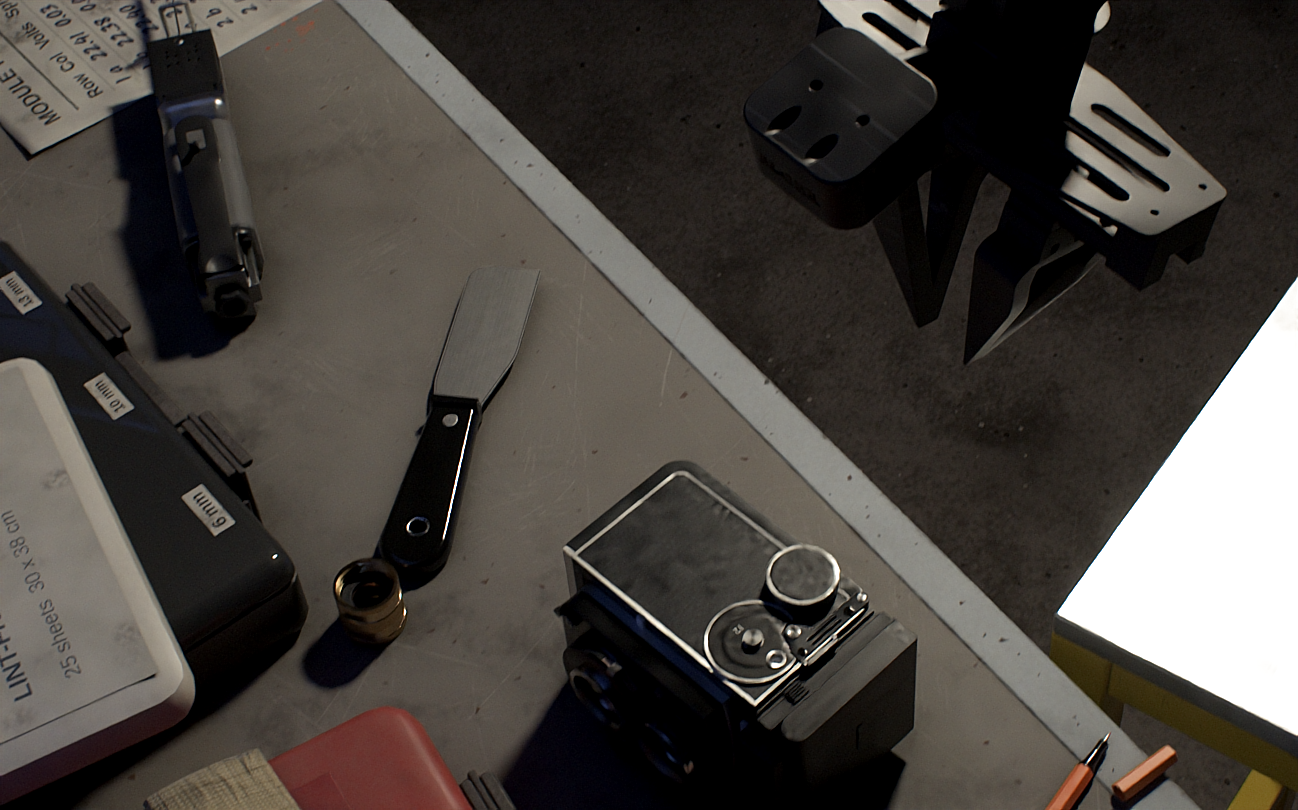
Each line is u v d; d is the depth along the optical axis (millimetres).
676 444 1105
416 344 1160
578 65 2640
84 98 1302
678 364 1139
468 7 2723
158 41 1273
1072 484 2191
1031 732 985
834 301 2369
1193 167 714
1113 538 1082
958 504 2184
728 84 2601
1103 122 725
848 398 2281
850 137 654
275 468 1112
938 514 2178
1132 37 2608
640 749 993
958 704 997
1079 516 2165
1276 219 2404
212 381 1152
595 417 1120
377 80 1296
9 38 1343
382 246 1208
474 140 1258
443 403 1112
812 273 2397
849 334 2337
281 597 1015
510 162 1244
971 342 787
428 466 1089
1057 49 703
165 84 1248
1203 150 2480
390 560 1057
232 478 1049
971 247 2407
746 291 2386
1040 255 728
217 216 1165
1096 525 2157
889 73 663
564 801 978
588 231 1205
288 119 1279
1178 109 2525
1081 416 2245
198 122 1202
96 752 931
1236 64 2567
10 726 924
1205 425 1123
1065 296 2352
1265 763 1035
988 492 2191
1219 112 2517
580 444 1109
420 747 931
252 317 1180
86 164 1266
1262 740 1025
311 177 1247
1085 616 1053
